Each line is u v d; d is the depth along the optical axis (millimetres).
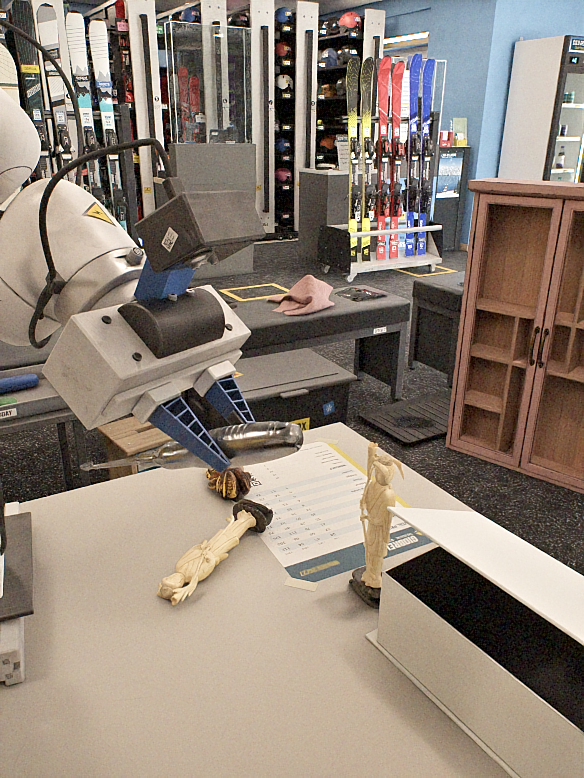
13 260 435
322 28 6755
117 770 506
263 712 557
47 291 429
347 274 5307
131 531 800
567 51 5634
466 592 693
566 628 451
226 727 543
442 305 3127
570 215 2052
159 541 782
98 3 7503
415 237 5916
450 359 3162
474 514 666
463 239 6733
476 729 533
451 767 511
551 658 610
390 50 7382
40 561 745
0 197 464
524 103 6096
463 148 6338
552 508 2203
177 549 767
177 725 544
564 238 2083
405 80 5758
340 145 5703
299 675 594
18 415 1797
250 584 710
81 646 625
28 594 625
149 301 412
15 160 447
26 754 519
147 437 2076
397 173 5311
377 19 6953
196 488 896
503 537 619
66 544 775
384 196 5247
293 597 691
